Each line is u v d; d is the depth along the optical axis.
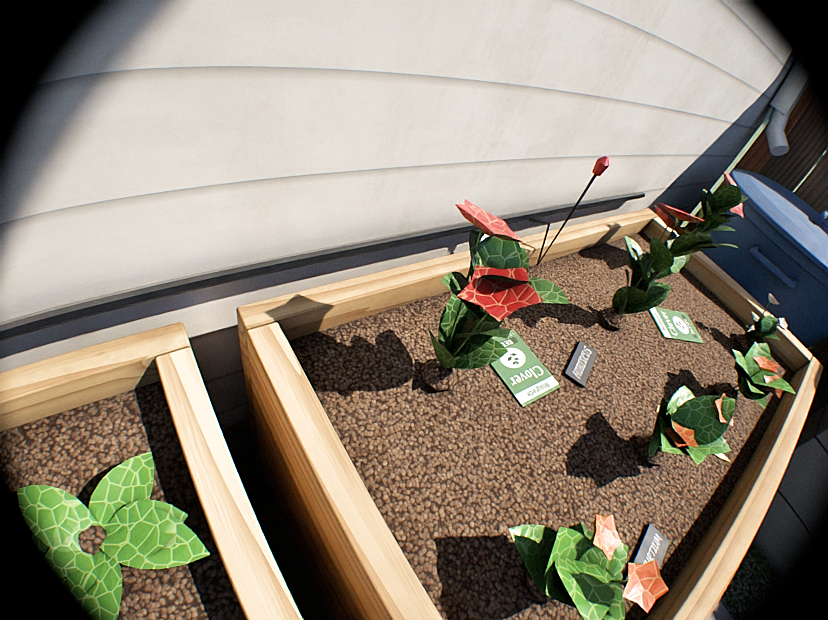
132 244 0.368
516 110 0.535
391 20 0.348
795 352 0.797
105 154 0.294
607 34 0.512
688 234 0.542
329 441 0.385
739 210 0.783
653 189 1.068
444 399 0.512
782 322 0.755
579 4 0.446
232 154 0.363
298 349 0.501
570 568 0.334
